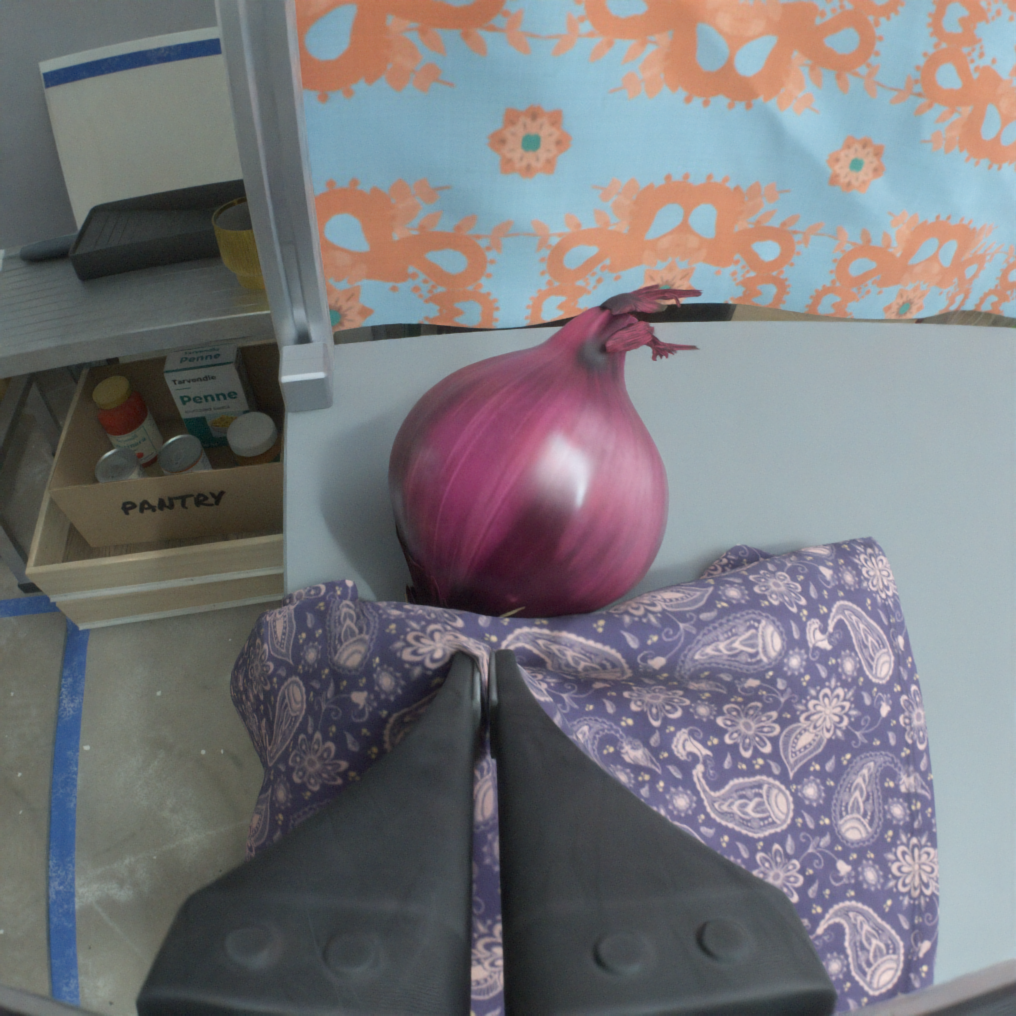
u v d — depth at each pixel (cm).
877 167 22.6
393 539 19.5
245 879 5.2
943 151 21.7
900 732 15.7
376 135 19.1
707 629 14.1
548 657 13.7
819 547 17.5
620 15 16.5
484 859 10.5
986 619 19.1
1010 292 31.4
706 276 27.5
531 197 21.4
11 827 73.4
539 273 24.3
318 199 20.4
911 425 25.0
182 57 87.4
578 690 16.0
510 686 9.8
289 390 21.4
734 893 5.1
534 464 12.7
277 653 15.3
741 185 23.6
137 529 91.5
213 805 80.9
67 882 70.4
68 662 90.6
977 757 16.0
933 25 17.2
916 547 20.9
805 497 21.9
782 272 27.6
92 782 80.0
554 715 12.7
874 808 15.0
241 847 77.9
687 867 5.5
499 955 10.3
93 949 65.6
